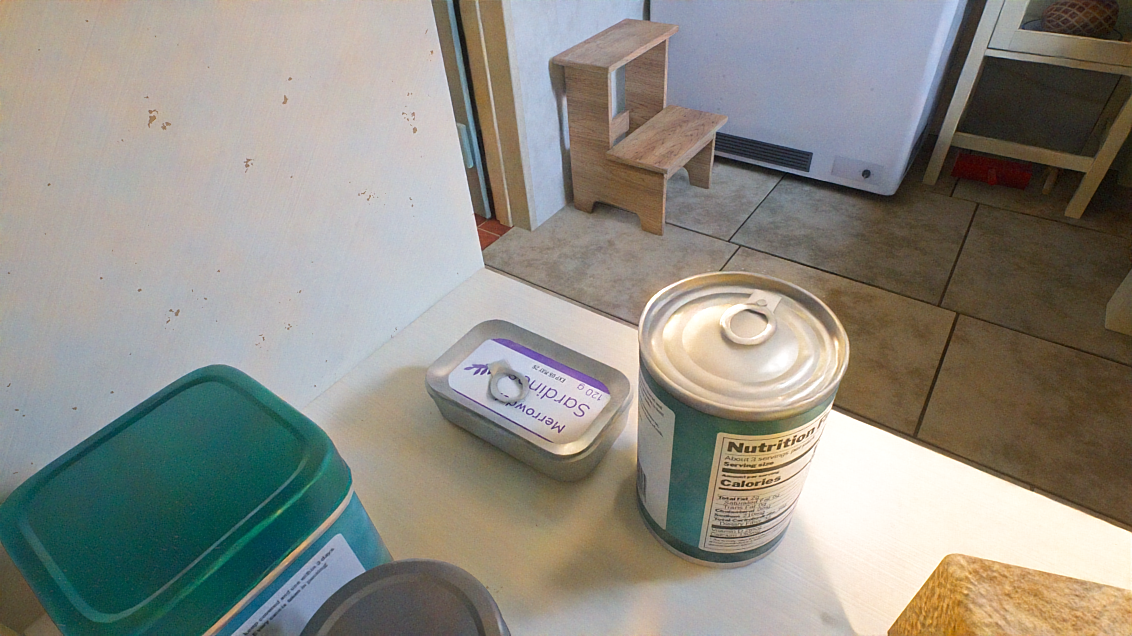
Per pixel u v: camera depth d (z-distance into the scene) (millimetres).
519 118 1679
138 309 259
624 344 376
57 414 247
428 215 383
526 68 1635
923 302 1577
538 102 1729
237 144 269
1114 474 1166
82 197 228
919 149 2056
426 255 395
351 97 308
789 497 239
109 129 227
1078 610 178
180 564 161
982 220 1824
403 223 368
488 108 1696
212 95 253
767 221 1891
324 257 329
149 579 158
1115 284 1573
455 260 420
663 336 226
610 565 271
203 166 260
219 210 273
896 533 273
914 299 1587
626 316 1603
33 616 267
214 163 264
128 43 222
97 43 215
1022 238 1745
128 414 202
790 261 1733
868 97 1741
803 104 1862
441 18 1585
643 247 1830
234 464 184
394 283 380
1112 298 1483
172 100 241
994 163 2065
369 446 329
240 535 165
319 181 310
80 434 257
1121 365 1368
